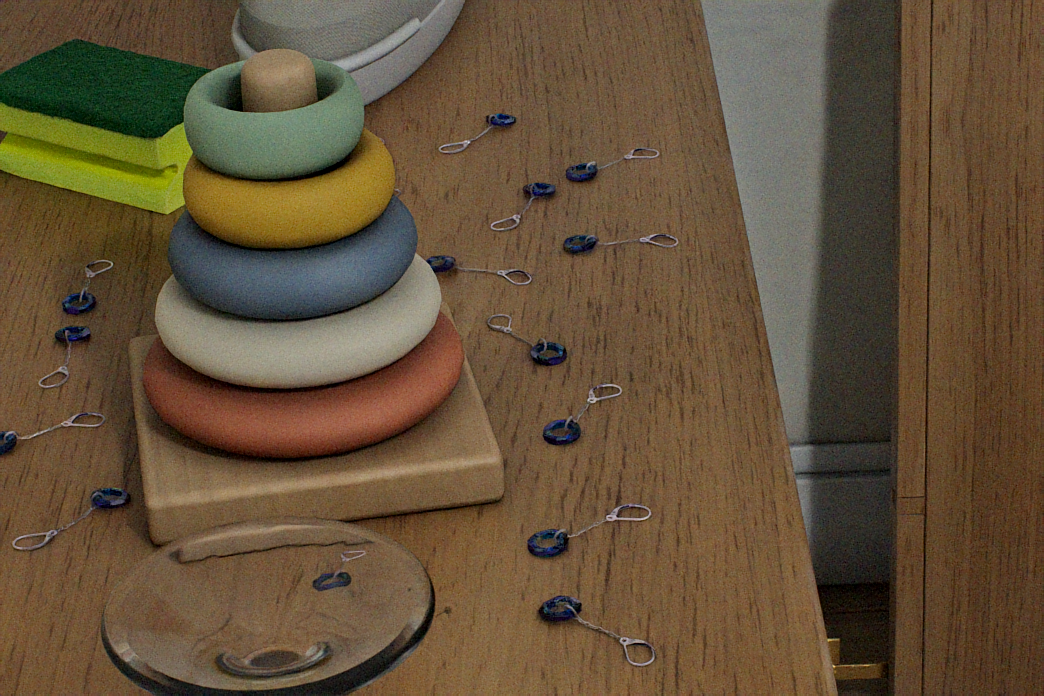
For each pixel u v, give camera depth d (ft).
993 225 4.555
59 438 3.117
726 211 3.603
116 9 4.396
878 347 5.177
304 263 2.844
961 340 4.626
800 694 2.605
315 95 2.870
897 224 4.575
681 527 2.889
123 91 3.701
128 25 4.327
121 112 3.642
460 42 4.200
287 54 2.863
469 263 3.491
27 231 3.633
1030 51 4.451
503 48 4.170
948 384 4.654
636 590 2.782
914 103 4.480
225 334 2.878
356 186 2.848
